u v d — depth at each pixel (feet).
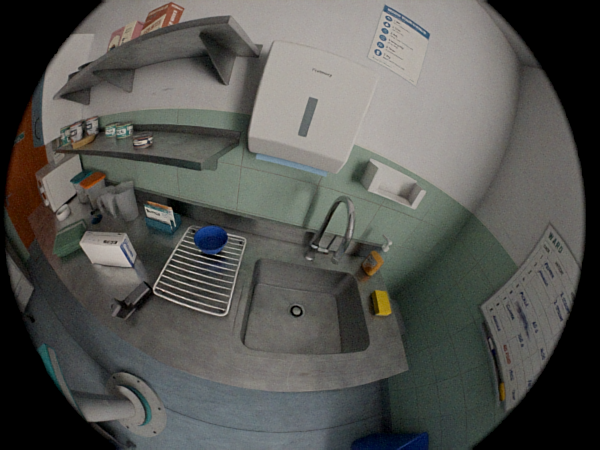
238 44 0.779
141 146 0.978
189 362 0.893
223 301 1.427
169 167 1.859
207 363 0.956
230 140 1.601
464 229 2.349
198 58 1.041
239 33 0.595
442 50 0.704
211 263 1.832
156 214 1.799
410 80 1.125
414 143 1.599
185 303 1.333
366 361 1.274
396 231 2.463
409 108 1.347
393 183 1.950
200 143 1.329
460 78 0.862
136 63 0.689
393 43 0.873
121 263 1.214
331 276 2.380
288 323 2.084
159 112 1.372
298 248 2.473
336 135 1.282
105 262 1.096
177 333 1.060
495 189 1.581
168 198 2.078
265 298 2.318
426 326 2.549
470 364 0.971
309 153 1.410
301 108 1.155
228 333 1.264
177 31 0.388
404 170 1.833
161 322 1.063
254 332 1.848
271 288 2.487
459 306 1.938
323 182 2.010
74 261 0.796
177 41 0.537
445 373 1.363
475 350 1.062
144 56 0.599
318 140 1.318
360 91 1.028
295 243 2.541
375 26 0.777
